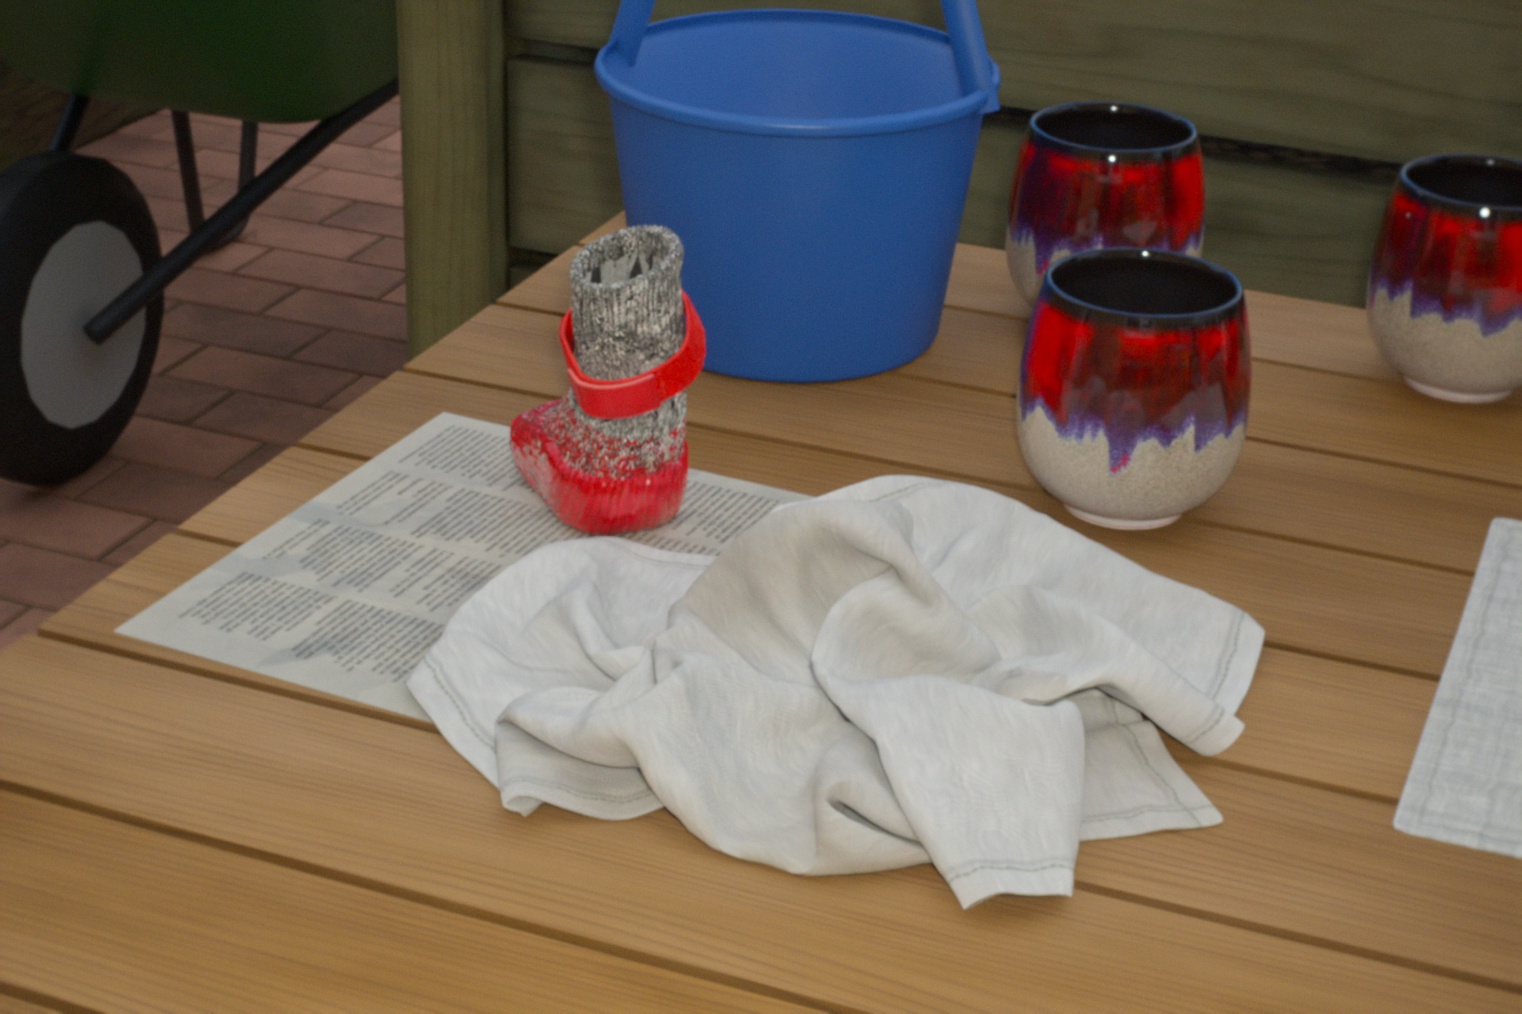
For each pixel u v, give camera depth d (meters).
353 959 0.709
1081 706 0.839
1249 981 0.711
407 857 0.755
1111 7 1.658
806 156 1.020
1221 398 0.930
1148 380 0.918
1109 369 0.920
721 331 1.071
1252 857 0.767
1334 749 0.824
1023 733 0.765
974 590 0.909
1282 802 0.795
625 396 0.902
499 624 0.871
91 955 0.707
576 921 0.728
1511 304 1.042
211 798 0.780
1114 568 0.912
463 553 0.931
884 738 0.764
